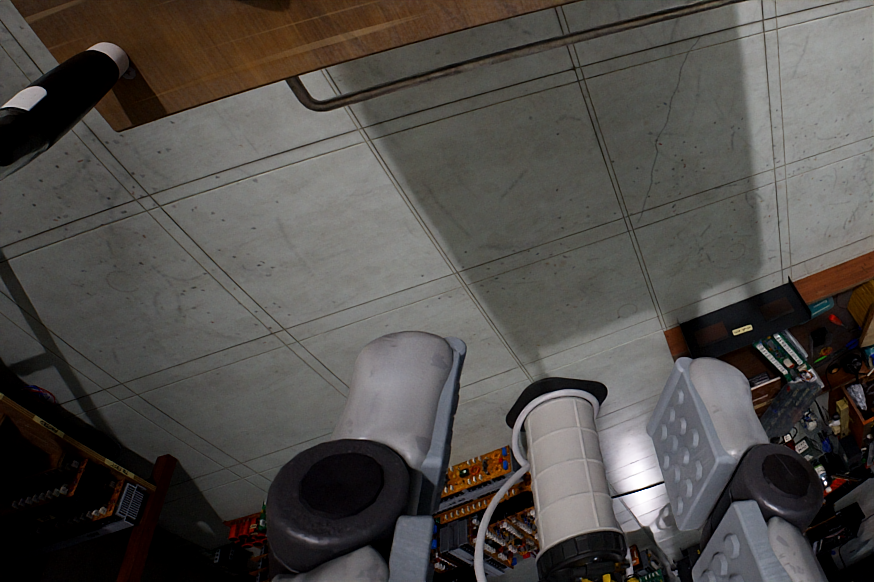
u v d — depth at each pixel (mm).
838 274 2101
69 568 1271
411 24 346
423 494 57
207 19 294
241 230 1149
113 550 1438
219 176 1063
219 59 308
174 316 1192
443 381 65
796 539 65
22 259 960
